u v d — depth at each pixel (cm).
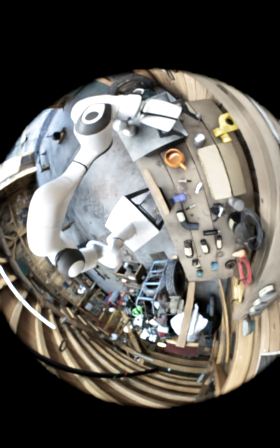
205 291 245.0
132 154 35.1
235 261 67.3
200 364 201.8
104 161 130.3
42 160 145.6
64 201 16.3
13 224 148.1
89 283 513.2
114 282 413.5
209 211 55.5
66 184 16.8
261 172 10.3
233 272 74.9
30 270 221.3
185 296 290.9
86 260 37.5
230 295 155.8
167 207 56.9
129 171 133.0
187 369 166.1
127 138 30.4
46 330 97.7
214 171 34.1
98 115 7.5
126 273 314.7
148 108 11.2
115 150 115.3
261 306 21.2
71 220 261.5
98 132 11.1
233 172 30.3
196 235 67.7
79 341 215.6
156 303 386.6
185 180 49.1
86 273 536.3
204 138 26.0
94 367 81.2
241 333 36.3
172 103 10.0
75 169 18.8
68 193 17.4
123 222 78.3
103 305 561.4
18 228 183.8
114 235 64.9
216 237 63.2
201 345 312.6
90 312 478.5
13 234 149.8
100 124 9.5
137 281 221.7
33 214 10.3
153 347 403.5
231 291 150.0
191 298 82.5
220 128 22.0
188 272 91.8
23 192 185.8
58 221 16.5
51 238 16.0
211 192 45.4
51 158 138.4
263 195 13.1
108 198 172.8
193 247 74.1
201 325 170.6
